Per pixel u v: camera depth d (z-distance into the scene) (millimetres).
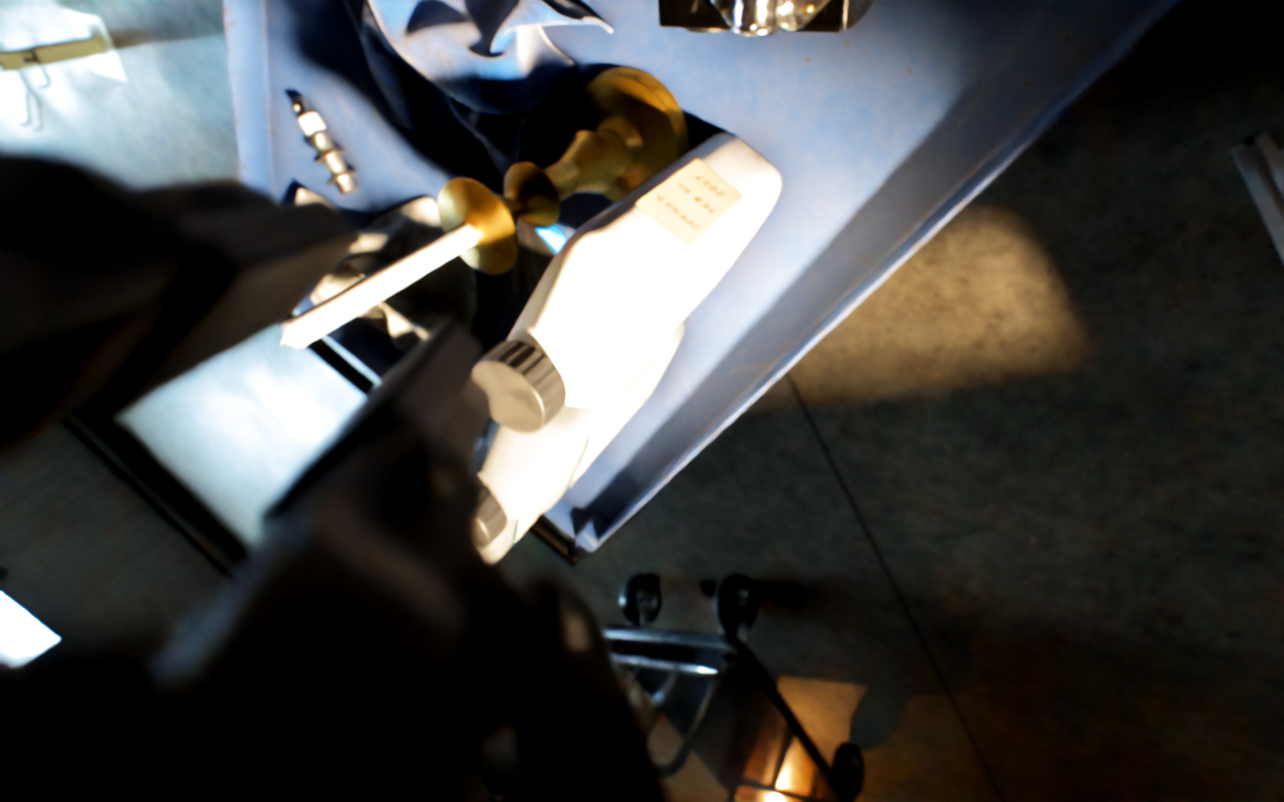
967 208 1124
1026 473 1389
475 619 57
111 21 2010
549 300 276
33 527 5010
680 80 377
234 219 63
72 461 5235
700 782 3645
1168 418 1174
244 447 4015
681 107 387
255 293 67
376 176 562
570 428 385
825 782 2165
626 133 389
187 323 59
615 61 390
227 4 480
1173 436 1189
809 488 1749
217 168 2224
